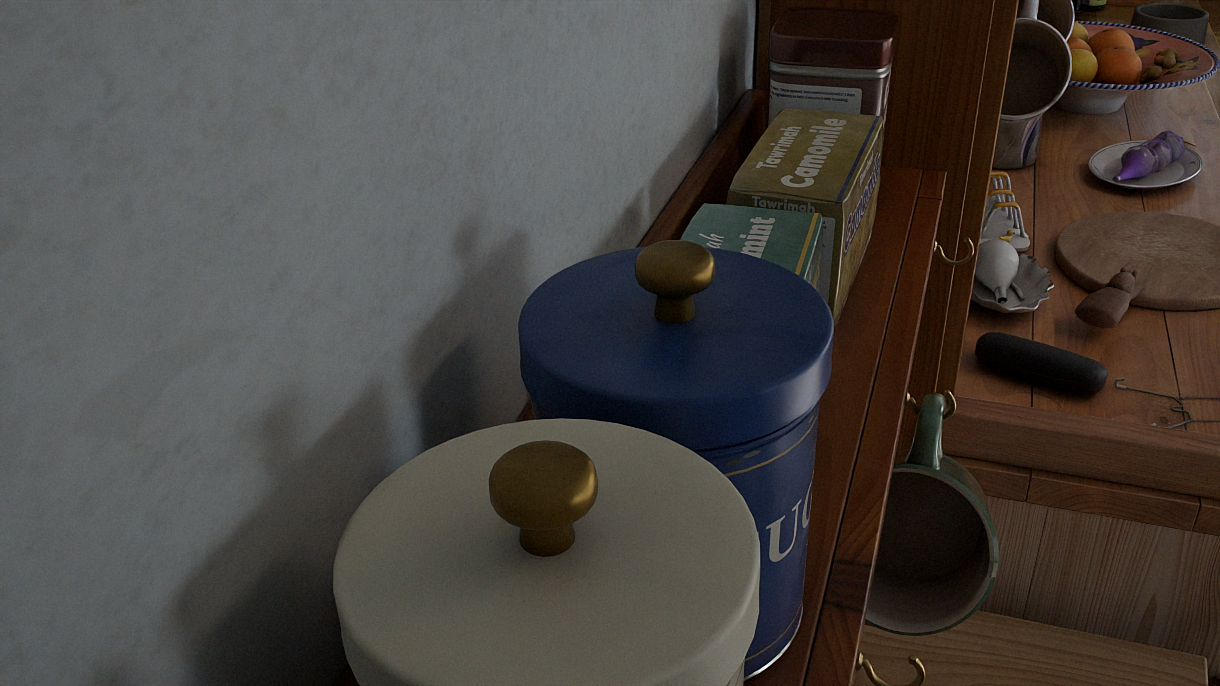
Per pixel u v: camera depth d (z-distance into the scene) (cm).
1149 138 190.8
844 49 67.4
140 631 24.8
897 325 60.2
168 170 23.5
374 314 32.9
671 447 29.9
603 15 48.5
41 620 21.9
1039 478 111.8
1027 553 119.2
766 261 39.3
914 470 53.5
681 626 24.3
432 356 37.1
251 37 25.5
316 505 31.3
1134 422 119.4
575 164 47.8
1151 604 117.3
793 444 34.9
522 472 25.6
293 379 29.3
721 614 24.6
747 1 76.9
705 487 28.4
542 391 34.4
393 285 33.7
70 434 21.9
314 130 28.5
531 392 35.3
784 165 60.1
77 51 20.7
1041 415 111.6
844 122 65.7
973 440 113.3
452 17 34.9
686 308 35.6
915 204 74.2
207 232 25.0
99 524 23.1
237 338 26.7
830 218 56.2
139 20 22.1
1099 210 166.1
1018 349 125.8
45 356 21.0
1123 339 134.2
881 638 117.6
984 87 96.8
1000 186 161.8
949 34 76.4
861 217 62.4
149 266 23.4
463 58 36.0
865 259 67.1
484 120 38.3
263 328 27.6
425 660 23.6
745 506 27.8
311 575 31.6
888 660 115.9
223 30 24.6
